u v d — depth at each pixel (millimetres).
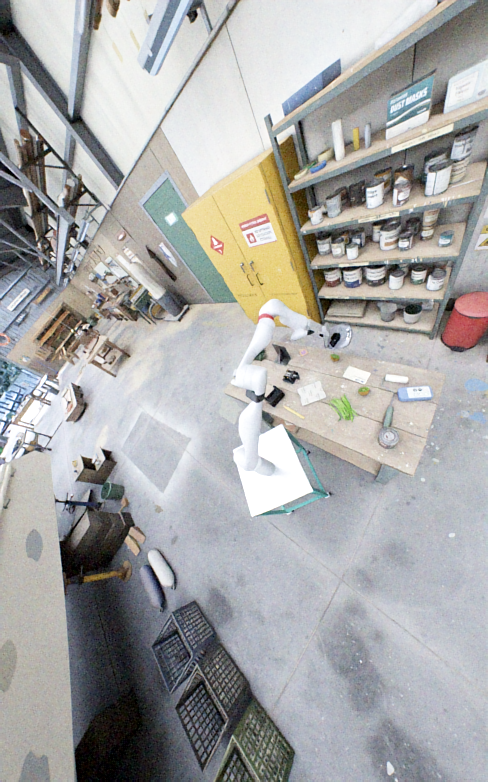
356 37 797
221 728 1108
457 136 802
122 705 1333
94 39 1353
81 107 1911
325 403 1045
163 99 1548
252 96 1166
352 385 1009
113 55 1401
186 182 1998
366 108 983
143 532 2275
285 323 831
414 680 872
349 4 730
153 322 5400
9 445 9302
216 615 1487
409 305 1718
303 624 1216
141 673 1500
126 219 3071
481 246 1218
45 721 807
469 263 1342
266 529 1664
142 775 1143
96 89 1692
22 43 1563
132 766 1192
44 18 1352
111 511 2740
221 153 1585
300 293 2008
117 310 6738
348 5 734
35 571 1382
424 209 1003
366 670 972
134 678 1503
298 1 780
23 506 1832
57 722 831
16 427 10570
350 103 997
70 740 812
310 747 908
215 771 1011
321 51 881
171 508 2252
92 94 1747
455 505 1141
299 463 1073
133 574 2051
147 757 1184
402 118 811
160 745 1190
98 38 1338
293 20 834
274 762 849
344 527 1401
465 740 712
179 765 1093
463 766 681
